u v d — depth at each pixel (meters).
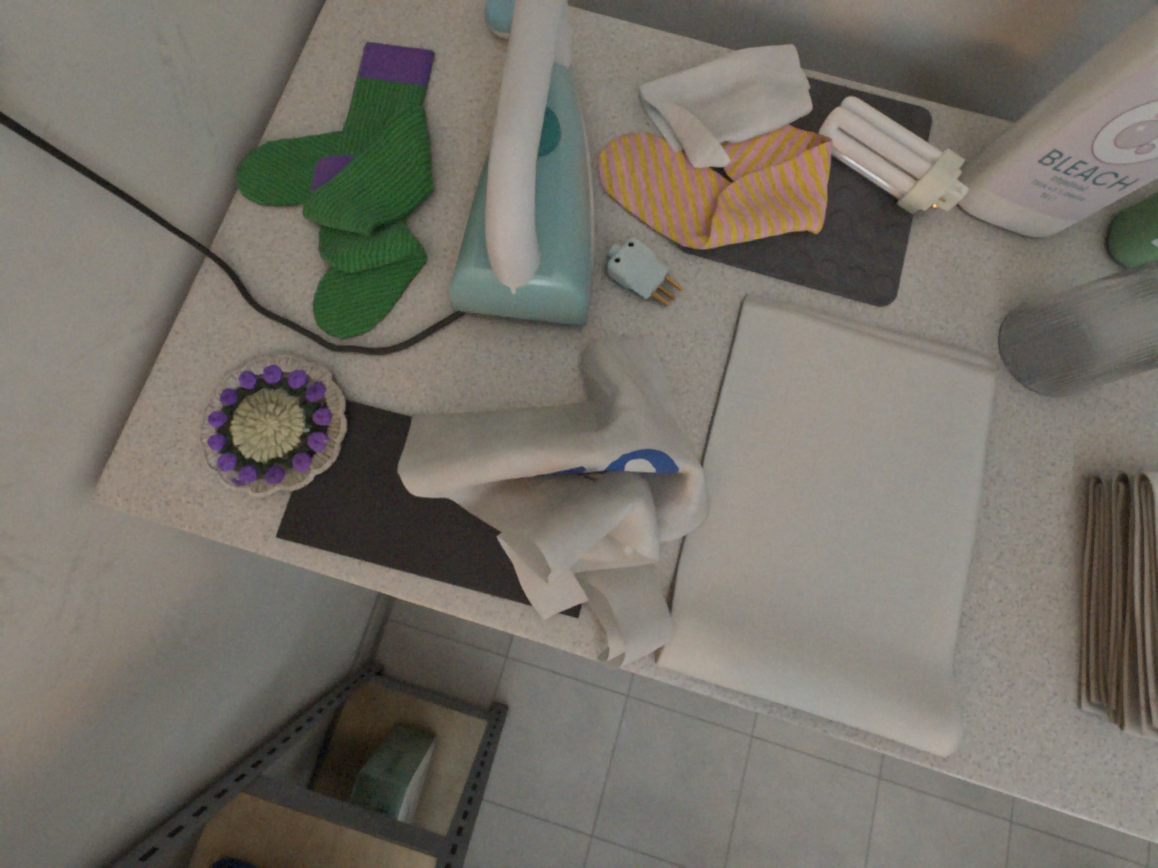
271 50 0.436
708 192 0.423
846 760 1.177
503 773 1.161
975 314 0.414
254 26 0.413
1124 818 0.349
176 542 0.495
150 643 0.502
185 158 0.388
